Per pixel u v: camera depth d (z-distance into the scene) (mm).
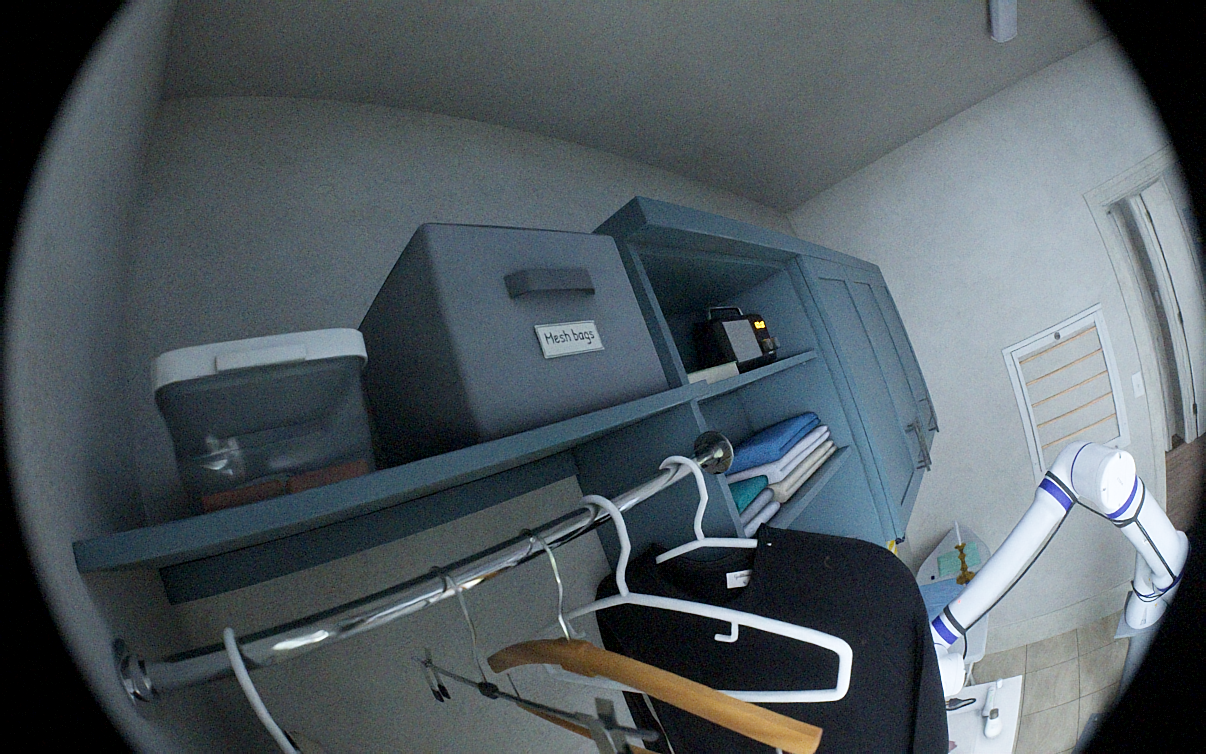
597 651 345
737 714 241
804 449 927
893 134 1676
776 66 1080
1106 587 1167
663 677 290
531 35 772
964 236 1699
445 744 481
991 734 572
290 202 610
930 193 1774
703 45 941
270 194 587
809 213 2225
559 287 488
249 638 207
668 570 588
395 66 712
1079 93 1045
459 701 526
